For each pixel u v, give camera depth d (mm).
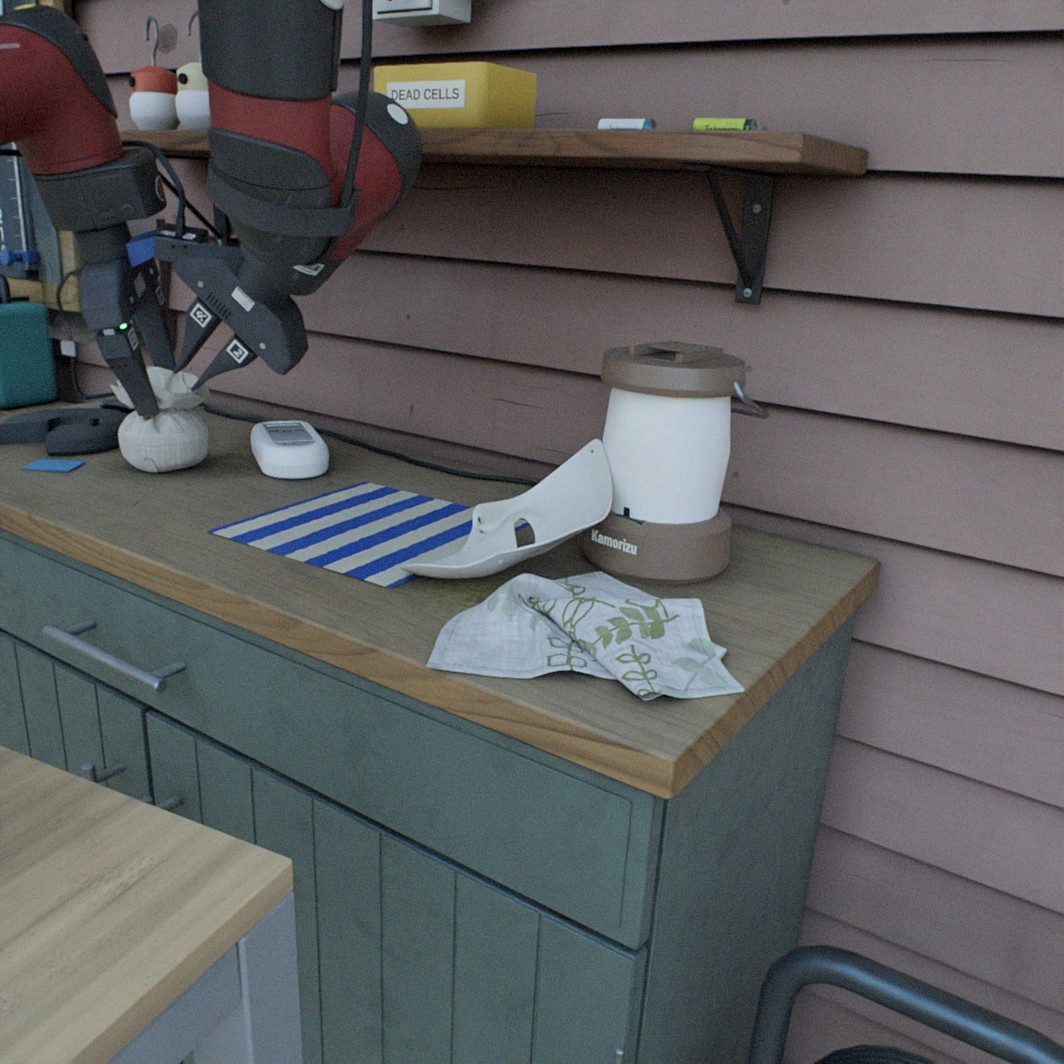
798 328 863
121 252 899
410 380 1133
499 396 1066
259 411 1301
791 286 848
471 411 1089
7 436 1073
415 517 896
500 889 657
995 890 890
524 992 664
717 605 736
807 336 860
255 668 746
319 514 890
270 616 697
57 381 1558
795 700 771
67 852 385
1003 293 756
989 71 731
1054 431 760
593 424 1006
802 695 786
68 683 923
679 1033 712
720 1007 796
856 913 966
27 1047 296
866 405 838
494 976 677
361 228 779
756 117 834
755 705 630
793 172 793
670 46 869
